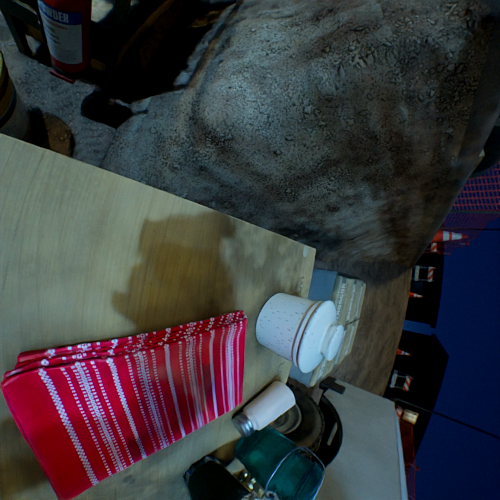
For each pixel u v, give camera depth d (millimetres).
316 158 760
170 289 166
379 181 895
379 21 301
